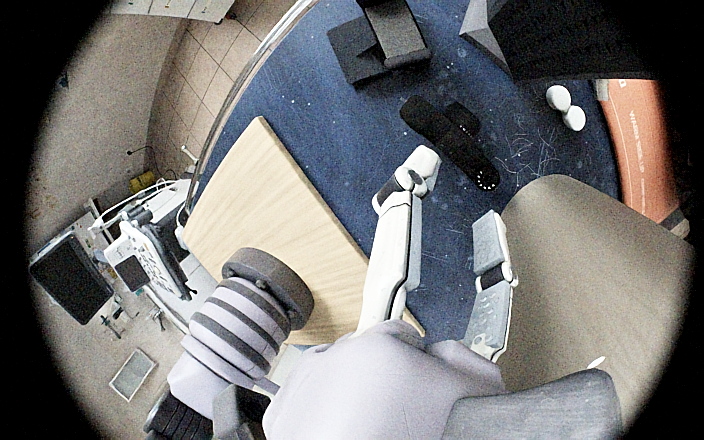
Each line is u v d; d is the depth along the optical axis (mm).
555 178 169
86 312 474
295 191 274
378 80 190
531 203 174
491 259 79
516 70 117
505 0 64
